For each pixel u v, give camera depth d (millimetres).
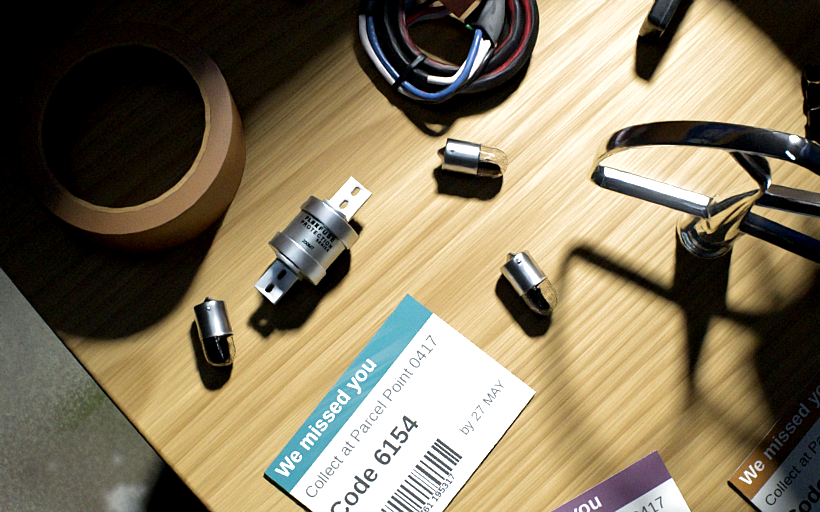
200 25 572
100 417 1430
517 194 555
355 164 558
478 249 550
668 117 562
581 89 565
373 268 549
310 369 540
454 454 530
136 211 505
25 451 1423
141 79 565
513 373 539
